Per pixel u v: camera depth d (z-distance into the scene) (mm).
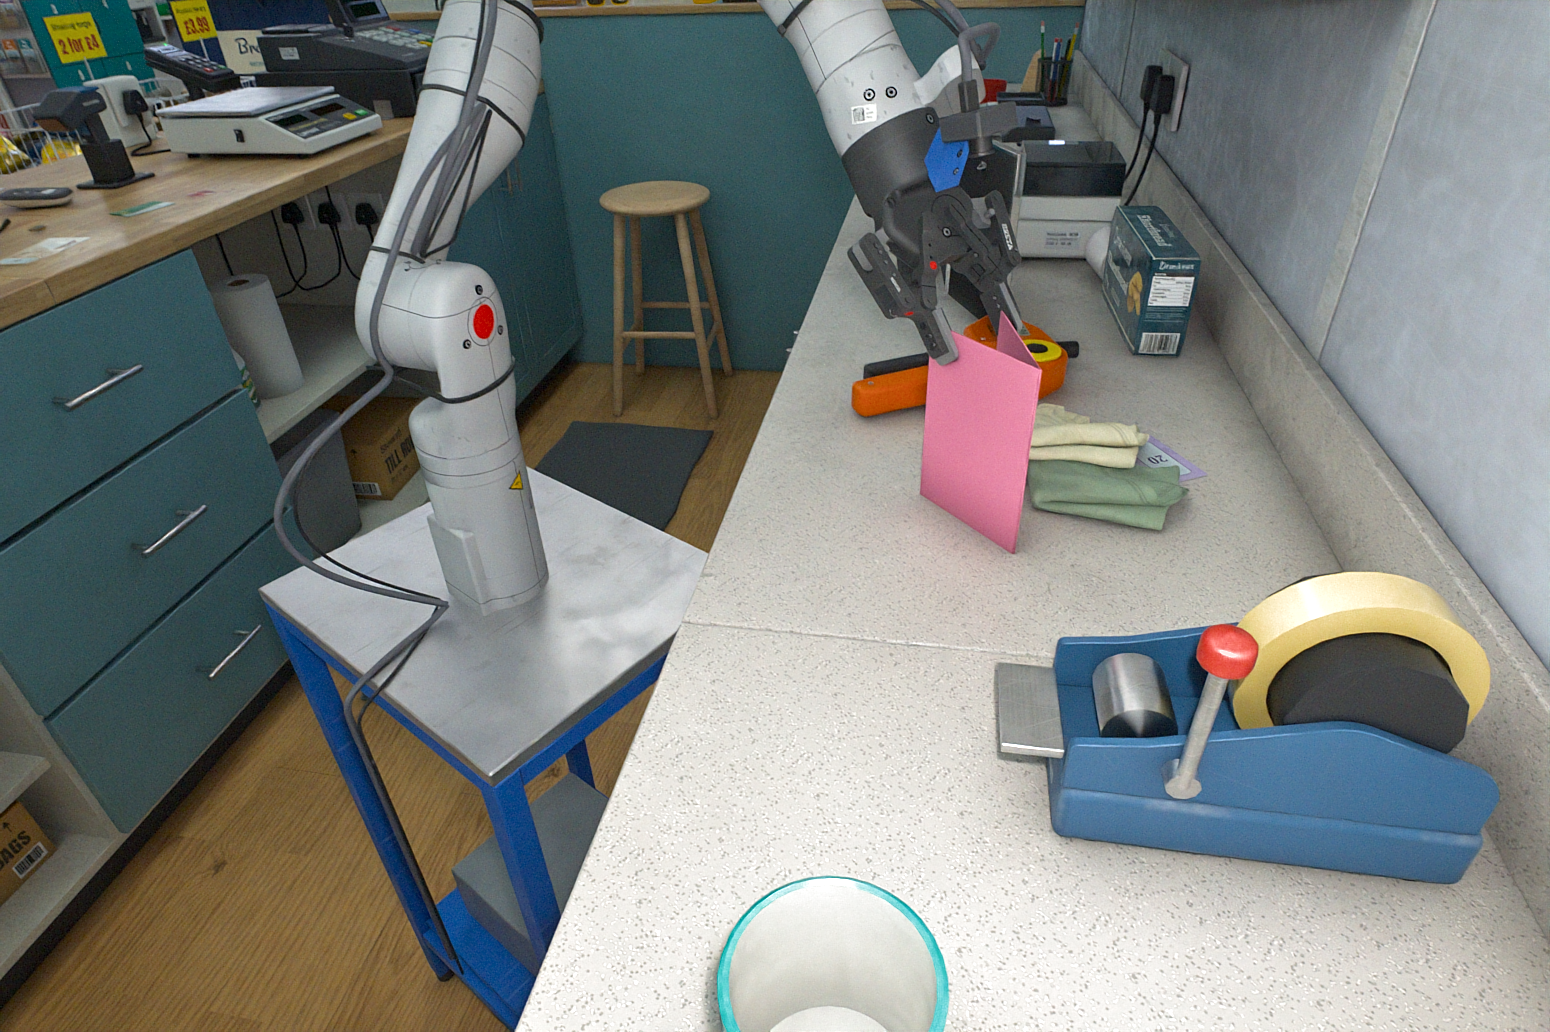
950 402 663
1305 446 711
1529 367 471
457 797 1608
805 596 629
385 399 2366
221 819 1584
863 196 645
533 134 2630
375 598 899
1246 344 866
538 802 1285
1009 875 443
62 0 6224
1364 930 412
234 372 1575
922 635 591
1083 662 483
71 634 1305
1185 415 830
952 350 636
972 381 635
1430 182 583
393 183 2095
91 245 1350
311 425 2043
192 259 1468
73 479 1291
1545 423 455
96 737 1358
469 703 774
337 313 2257
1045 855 451
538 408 2888
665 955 414
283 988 1325
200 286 1488
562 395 2961
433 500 822
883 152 620
